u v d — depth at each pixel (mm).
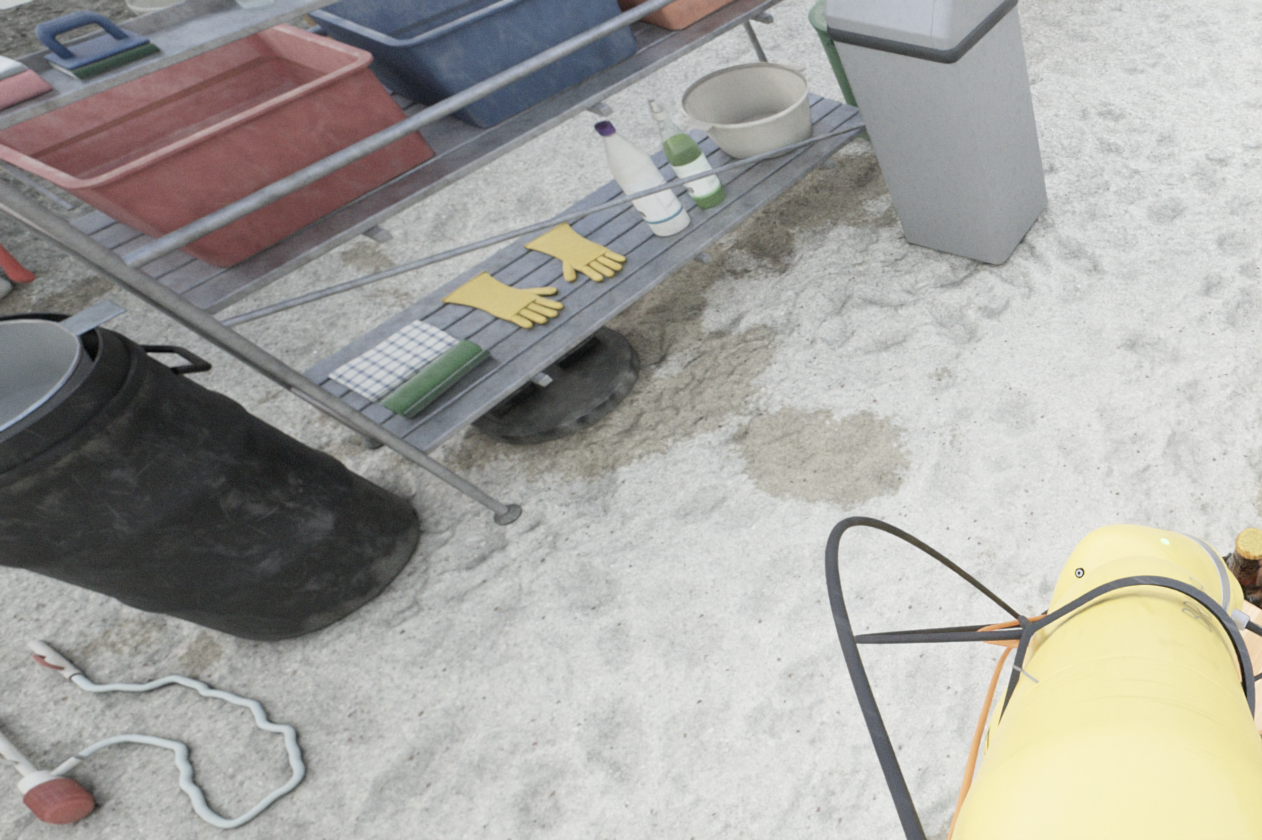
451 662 1450
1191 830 124
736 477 1715
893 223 2265
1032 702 165
